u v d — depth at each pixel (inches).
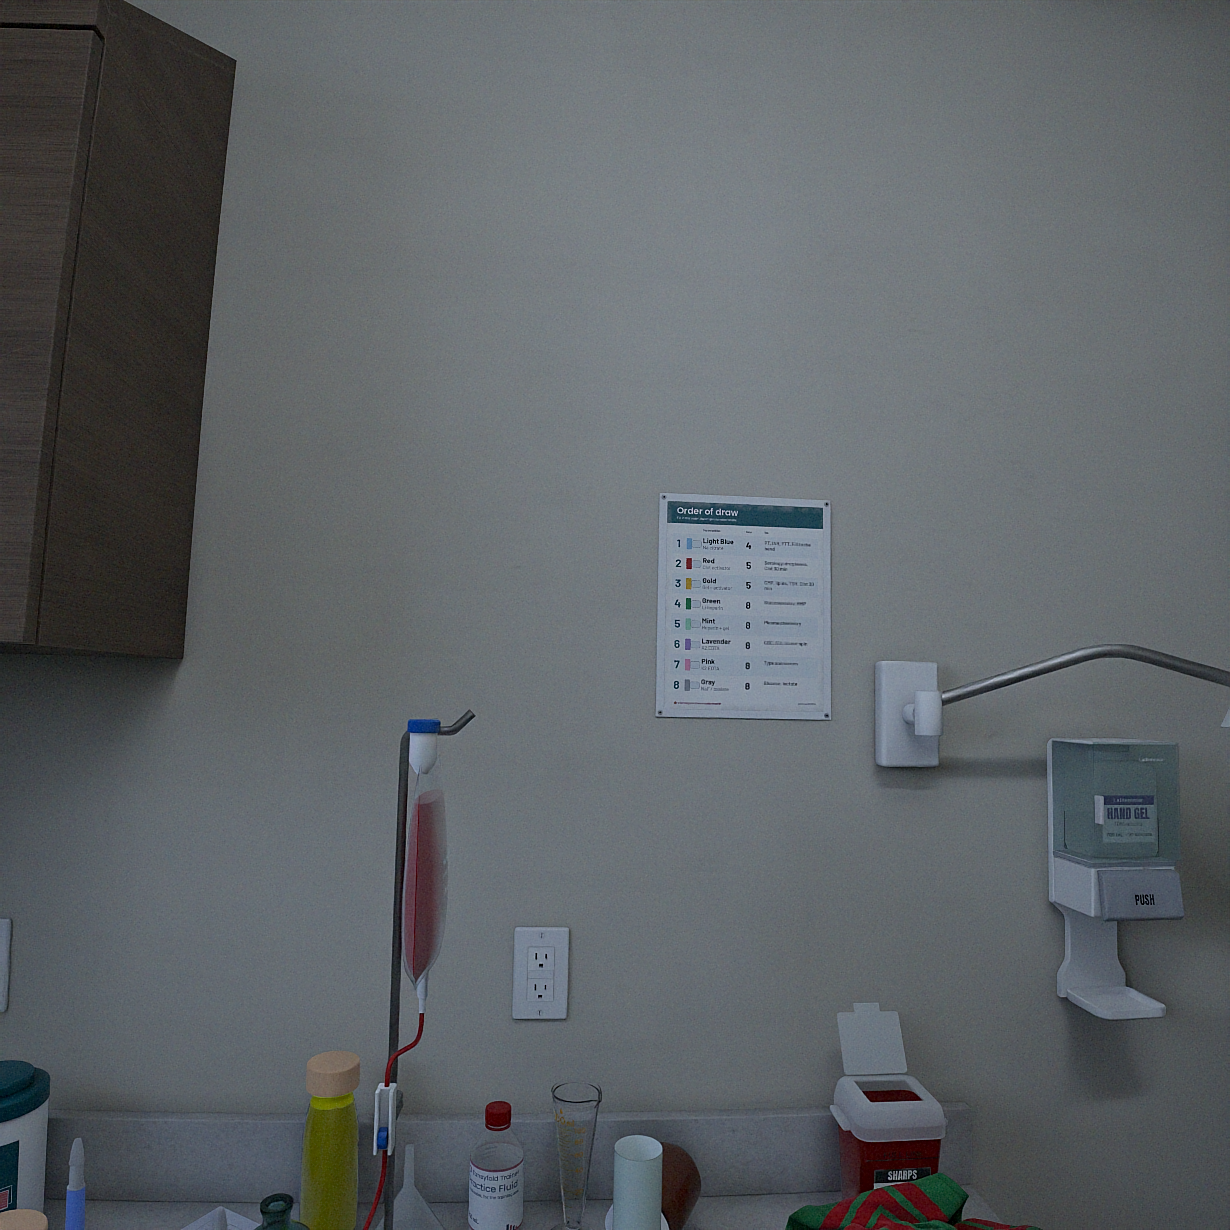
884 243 46.51
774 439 44.85
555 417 43.95
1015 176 47.65
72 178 29.95
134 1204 37.62
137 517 36.03
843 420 45.29
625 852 42.13
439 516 42.95
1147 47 49.35
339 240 43.89
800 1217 36.72
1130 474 46.45
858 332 45.85
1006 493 45.69
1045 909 43.67
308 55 44.74
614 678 42.92
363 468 42.85
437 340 43.82
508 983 41.04
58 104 30.16
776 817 42.94
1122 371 47.03
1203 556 46.37
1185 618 45.92
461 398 43.63
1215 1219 42.85
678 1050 41.42
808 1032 42.03
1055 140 48.12
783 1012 42.03
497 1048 40.70
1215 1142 43.25
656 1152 33.28
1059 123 48.26
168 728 40.83
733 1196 40.15
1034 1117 42.57
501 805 41.84
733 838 42.65
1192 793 44.98
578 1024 41.14
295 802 41.01
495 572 42.92
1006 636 44.91
